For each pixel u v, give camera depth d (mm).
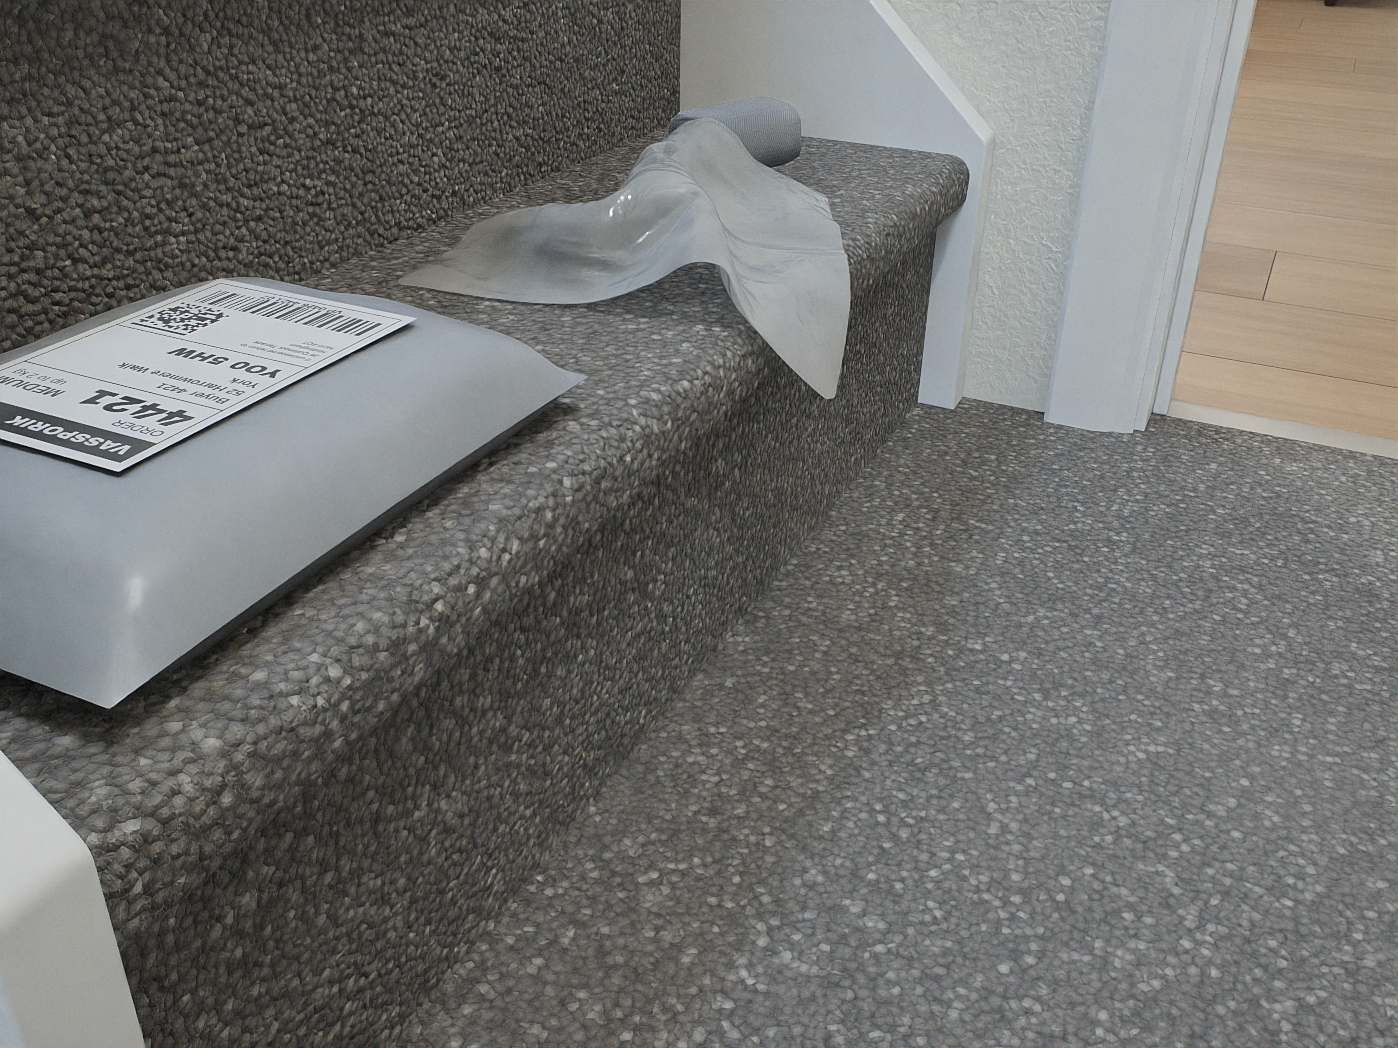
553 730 591
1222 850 630
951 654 770
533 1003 541
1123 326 1007
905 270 962
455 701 506
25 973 297
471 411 491
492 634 520
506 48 826
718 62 1036
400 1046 521
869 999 547
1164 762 687
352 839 462
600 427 549
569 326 651
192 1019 403
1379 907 599
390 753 472
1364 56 2711
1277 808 657
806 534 883
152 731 365
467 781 529
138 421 423
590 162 943
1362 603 830
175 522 384
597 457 534
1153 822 646
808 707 722
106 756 356
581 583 584
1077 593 833
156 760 355
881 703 727
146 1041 386
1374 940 582
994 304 1059
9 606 370
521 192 868
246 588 394
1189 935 582
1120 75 927
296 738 385
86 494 386
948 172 954
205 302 522
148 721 369
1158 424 1065
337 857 456
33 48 527
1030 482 968
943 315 1048
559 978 553
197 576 380
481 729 530
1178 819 648
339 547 433
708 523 711
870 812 648
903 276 961
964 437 1035
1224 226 1577
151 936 377
